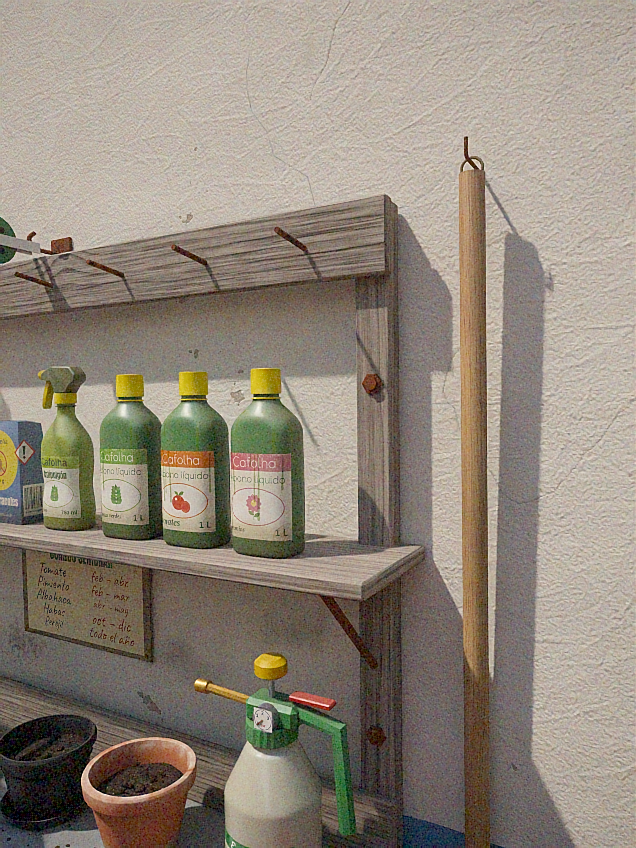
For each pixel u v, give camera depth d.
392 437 0.843
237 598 1.022
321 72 0.903
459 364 0.827
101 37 1.106
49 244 1.197
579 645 0.772
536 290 0.776
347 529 0.919
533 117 0.768
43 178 1.196
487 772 0.801
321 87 0.904
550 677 0.791
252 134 0.964
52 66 1.169
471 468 0.772
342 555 0.806
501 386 0.802
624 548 0.743
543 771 0.801
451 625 0.850
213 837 0.934
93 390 1.159
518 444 0.796
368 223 0.816
